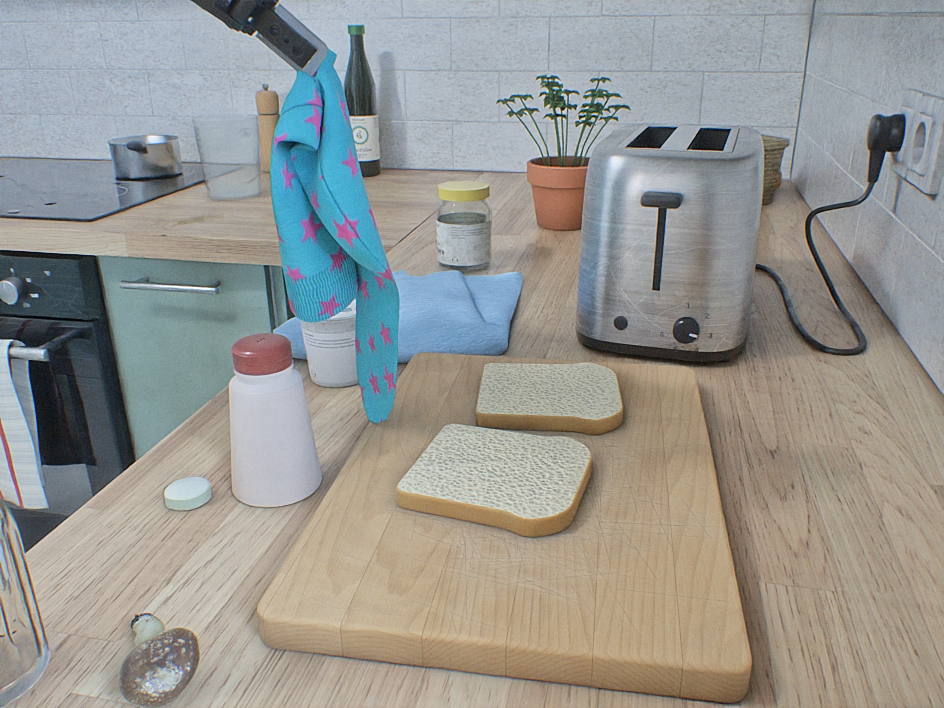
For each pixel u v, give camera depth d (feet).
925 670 1.330
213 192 5.059
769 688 1.298
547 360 2.358
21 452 4.529
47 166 5.904
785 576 1.556
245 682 1.320
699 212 2.314
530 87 5.368
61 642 1.409
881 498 1.802
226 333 4.370
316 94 1.553
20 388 4.560
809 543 1.652
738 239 2.342
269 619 1.362
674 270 2.389
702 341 2.441
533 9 5.184
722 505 1.782
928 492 1.823
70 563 1.614
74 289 4.314
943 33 2.495
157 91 5.961
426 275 3.346
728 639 1.299
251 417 1.726
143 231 4.143
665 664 1.257
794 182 5.060
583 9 5.120
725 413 2.193
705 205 2.305
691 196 2.308
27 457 4.536
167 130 6.060
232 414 1.757
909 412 2.188
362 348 1.985
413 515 1.631
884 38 3.183
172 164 5.464
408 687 1.307
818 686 1.301
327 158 1.556
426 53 5.434
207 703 1.281
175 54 5.824
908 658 1.355
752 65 5.027
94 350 4.436
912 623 1.433
